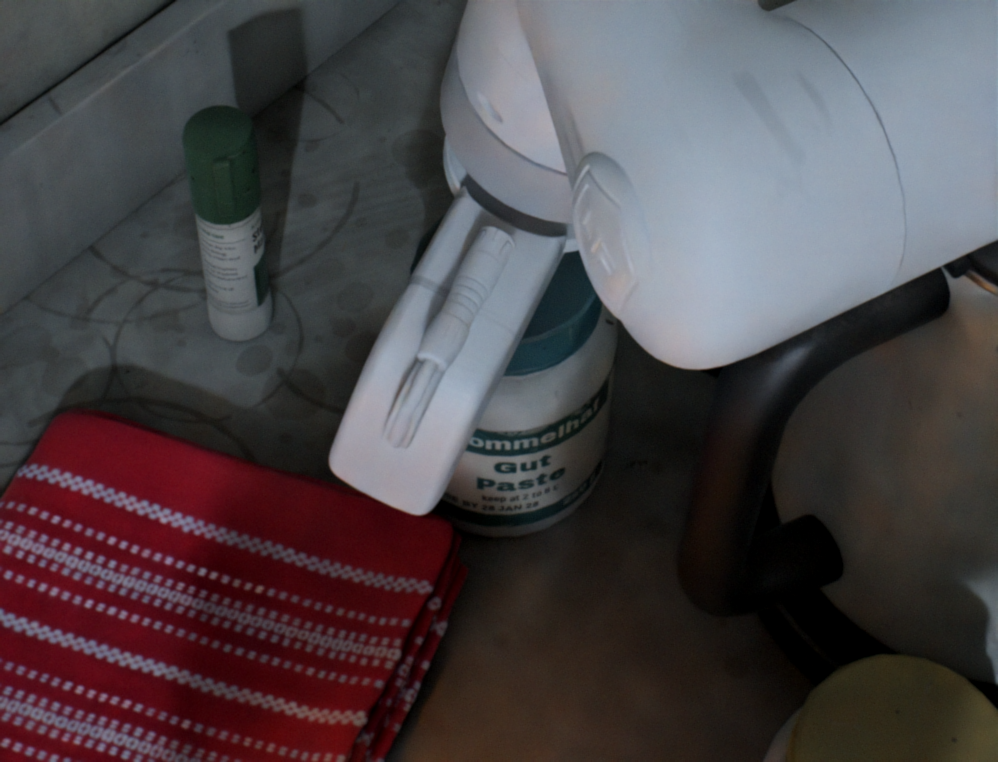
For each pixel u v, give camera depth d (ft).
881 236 1.521
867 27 1.566
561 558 2.435
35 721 2.224
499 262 1.866
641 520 2.479
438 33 3.037
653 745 2.282
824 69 1.526
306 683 2.260
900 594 2.203
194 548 2.369
